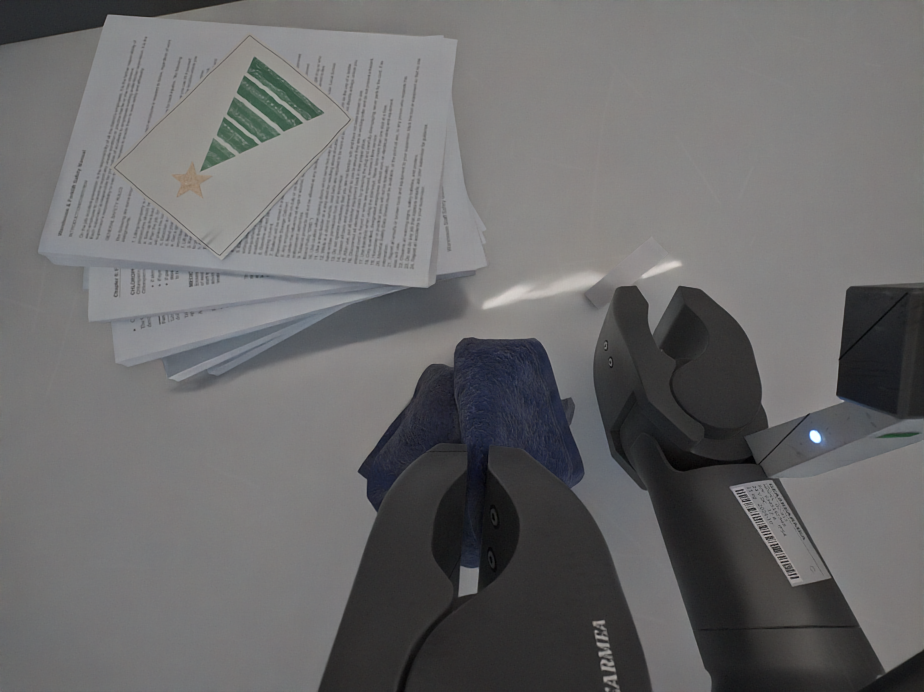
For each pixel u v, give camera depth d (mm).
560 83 406
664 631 317
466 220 292
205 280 289
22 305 381
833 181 379
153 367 366
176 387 362
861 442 144
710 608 170
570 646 77
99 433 357
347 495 342
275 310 294
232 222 278
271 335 326
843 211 373
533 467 144
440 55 305
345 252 279
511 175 390
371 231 282
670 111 397
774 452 183
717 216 376
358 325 368
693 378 214
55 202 293
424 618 81
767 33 409
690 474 196
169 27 316
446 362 359
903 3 410
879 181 377
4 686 324
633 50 410
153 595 332
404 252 278
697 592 177
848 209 373
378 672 71
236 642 324
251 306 295
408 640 77
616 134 394
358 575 90
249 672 320
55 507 347
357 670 71
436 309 368
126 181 276
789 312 358
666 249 372
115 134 301
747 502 180
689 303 258
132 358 292
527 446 194
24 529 345
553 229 379
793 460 172
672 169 386
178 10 432
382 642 76
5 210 399
